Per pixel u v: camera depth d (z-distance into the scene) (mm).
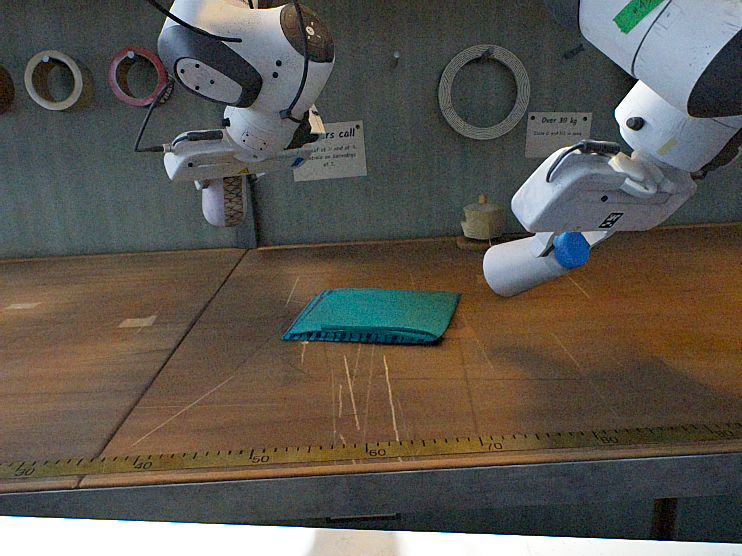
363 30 1083
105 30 1070
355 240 1207
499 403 553
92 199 1166
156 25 1070
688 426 500
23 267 1123
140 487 463
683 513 526
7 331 796
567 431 503
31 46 1075
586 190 488
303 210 1184
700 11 338
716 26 333
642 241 1099
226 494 467
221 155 733
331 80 1108
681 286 847
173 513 471
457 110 1132
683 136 448
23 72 1089
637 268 940
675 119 445
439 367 632
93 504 466
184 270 1050
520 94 1087
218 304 862
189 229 1190
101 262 1132
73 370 667
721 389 560
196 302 875
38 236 1186
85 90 1036
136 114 1117
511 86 1121
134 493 464
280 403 571
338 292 881
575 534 530
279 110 643
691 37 343
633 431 497
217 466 476
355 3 1068
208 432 528
